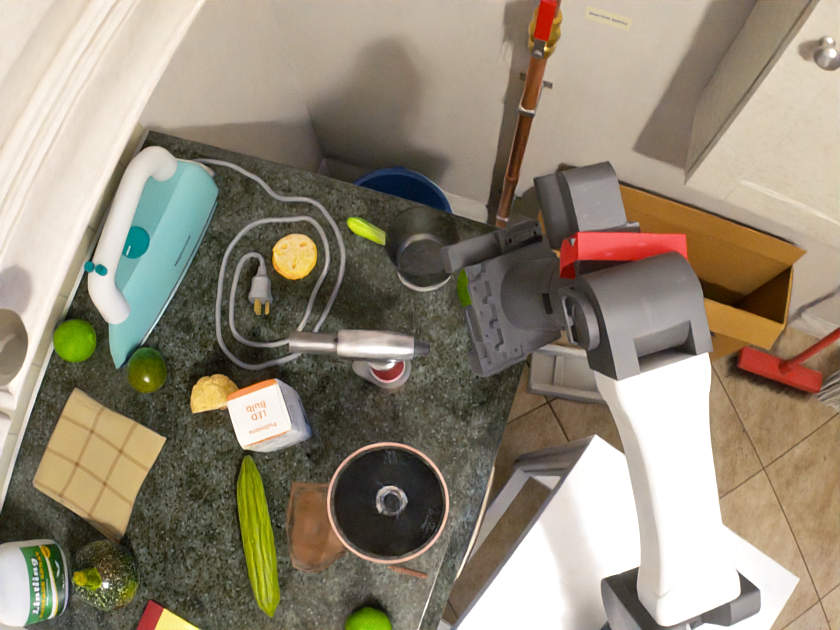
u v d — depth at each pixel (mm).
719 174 896
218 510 769
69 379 811
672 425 385
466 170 1571
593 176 426
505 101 1227
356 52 1222
